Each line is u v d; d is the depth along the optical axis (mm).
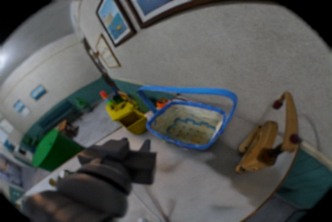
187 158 293
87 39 1048
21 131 1647
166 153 325
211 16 130
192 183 227
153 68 576
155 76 639
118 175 88
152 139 386
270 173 167
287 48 79
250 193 149
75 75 2287
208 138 323
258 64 178
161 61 469
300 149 175
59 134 774
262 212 310
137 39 420
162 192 223
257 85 229
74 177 64
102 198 54
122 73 1110
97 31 600
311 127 126
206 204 166
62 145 720
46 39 764
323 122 80
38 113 2011
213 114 294
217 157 268
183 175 253
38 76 1505
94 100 3110
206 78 367
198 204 172
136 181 116
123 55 703
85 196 50
